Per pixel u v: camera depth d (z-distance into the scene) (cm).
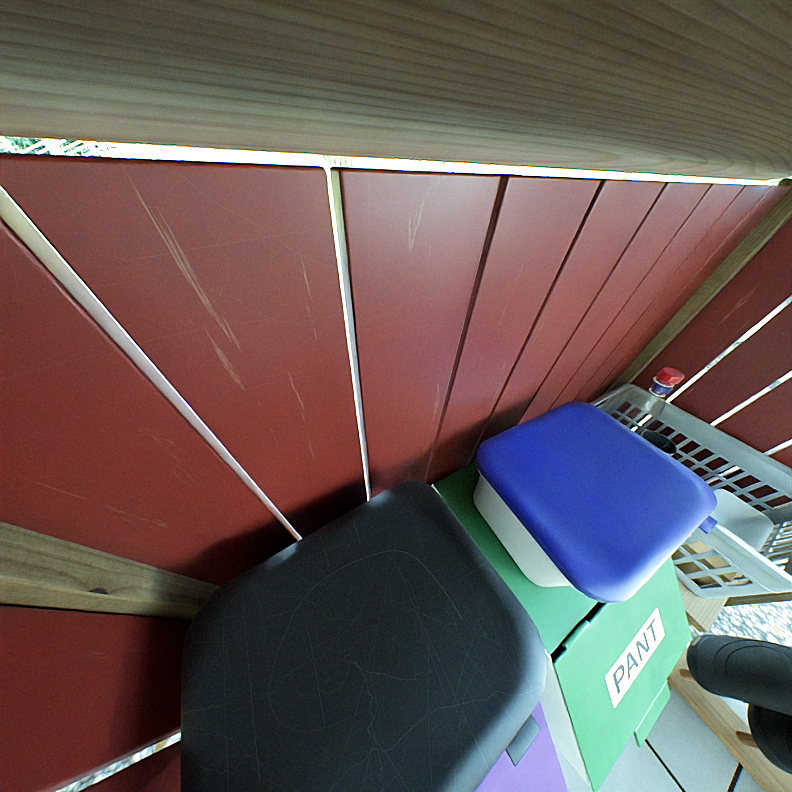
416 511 28.0
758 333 49.2
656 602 38.1
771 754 60.1
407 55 7.9
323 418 21.7
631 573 24.3
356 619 21.2
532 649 20.2
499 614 21.8
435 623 21.2
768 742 60.7
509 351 30.2
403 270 16.3
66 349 10.8
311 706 17.8
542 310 28.0
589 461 33.8
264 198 10.8
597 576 24.0
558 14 7.0
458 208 15.4
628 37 8.1
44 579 15.5
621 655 34.2
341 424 23.4
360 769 16.0
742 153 24.6
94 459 14.4
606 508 29.1
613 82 10.5
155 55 7.0
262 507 25.9
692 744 69.4
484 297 21.8
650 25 7.7
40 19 5.8
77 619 17.8
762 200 38.6
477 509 42.4
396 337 19.8
